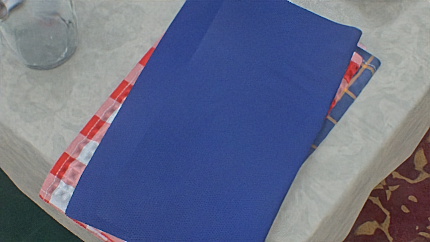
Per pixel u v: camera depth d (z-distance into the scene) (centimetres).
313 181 56.8
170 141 57.0
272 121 57.8
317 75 59.6
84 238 74.2
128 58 61.7
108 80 60.8
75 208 55.3
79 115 59.4
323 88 58.9
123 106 58.9
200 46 60.6
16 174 72.5
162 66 60.4
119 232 54.1
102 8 63.9
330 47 60.7
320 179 56.9
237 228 53.6
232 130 57.4
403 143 70.7
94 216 54.8
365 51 61.3
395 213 134.8
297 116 58.0
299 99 58.6
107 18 63.5
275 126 57.6
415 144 76.9
